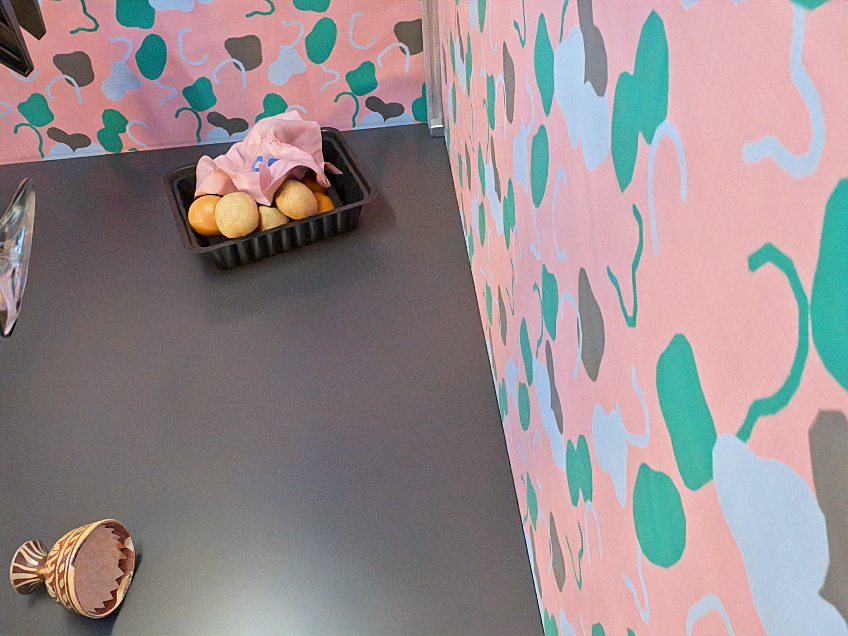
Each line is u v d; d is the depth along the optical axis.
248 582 0.640
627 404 0.302
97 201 1.010
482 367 0.784
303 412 0.757
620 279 0.293
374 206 0.972
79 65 0.990
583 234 0.343
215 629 0.614
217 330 0.839
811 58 0.149
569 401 0.412
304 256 0.914
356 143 1.070
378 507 0.681
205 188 0.882
